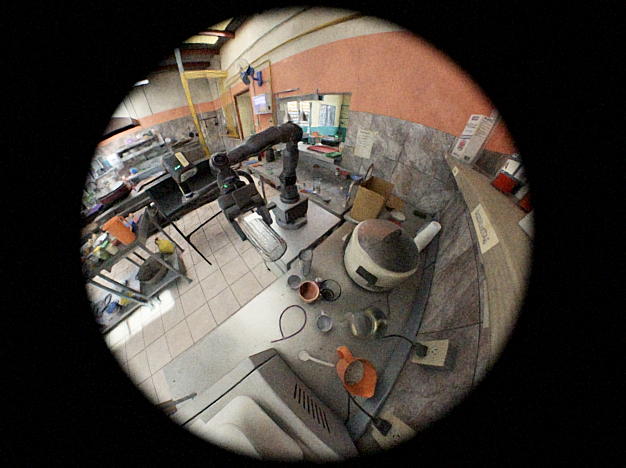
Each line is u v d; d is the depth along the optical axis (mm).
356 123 1049
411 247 466
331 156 1324
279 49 937
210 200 2647
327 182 1314
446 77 404
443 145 667
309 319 486
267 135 313
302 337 439
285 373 285
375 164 1164
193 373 302
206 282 1405
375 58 590
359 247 491
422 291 511
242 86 1711
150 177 1659
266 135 311
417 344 257
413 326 399
